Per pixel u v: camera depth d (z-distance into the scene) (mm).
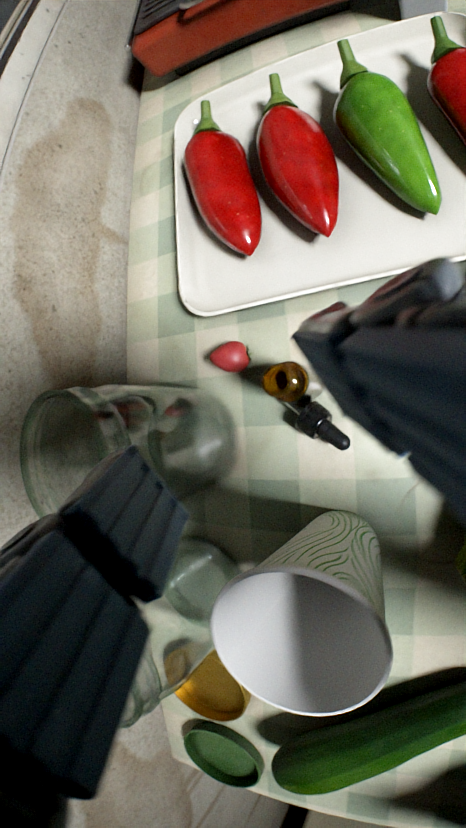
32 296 237
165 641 251
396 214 214
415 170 184
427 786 125
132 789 177
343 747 137
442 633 159
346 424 215
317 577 107
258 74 265
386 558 188
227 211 241
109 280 318
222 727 207
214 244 279
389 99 179
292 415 232
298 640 143
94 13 309
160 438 281
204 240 284
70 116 280
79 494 51
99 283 305
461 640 152
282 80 268
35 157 244
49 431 235
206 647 228
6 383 209
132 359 307
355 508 203
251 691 108
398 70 222
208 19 257
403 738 123
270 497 230
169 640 249
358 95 188
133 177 348
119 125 350
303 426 207
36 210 245
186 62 311
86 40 298
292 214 230
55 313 256
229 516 242
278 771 141
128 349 311
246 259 263
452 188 197
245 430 247
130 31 285
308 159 208
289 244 248
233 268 267
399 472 194
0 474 191
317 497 216
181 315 288
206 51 298
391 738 127
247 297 258
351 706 90
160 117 347
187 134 307
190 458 265
